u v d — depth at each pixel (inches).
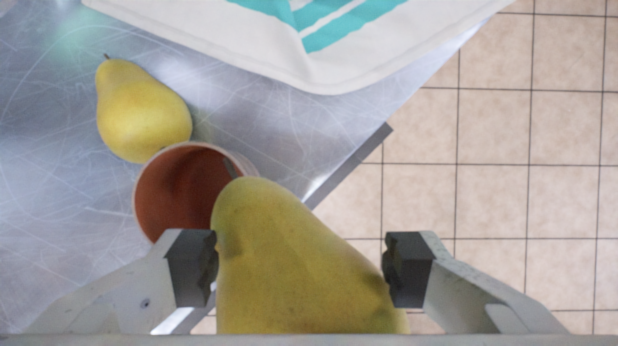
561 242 48.97
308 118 11.08
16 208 10.69
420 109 47.15
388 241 3.77
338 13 10.83
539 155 48.32
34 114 10.62
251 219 4.15
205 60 10.84
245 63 10.86
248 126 10.99
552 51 47.87
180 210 10.70
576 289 49.35
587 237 49.15
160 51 10.75
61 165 10.72
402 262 3.26
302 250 3.78
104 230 10.86
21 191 10.68
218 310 3.87
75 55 10.62
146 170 7.94
